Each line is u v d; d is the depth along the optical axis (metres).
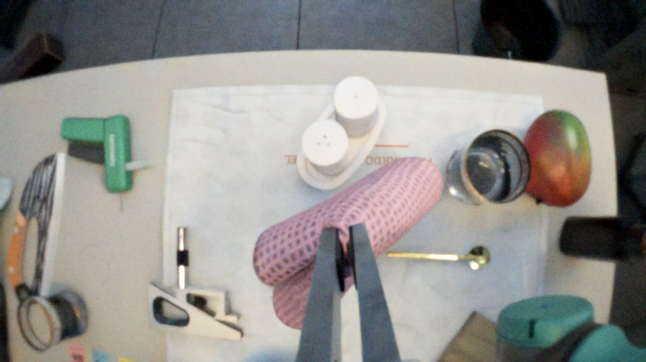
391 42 1.358
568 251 0.417
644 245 0.274
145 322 0.463
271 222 0.465
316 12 1.386
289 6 1.395
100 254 0.475
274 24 1.391
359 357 0.443
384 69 0.477
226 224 0.468
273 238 0.235
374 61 0.479
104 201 0.482
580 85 0.461
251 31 1.393
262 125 0.477
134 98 0.494
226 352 0.452
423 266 0.450
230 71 0.489
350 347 0.445
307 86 0.478
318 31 1.378
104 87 0.499
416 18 1.363
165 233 0.470
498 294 0.440
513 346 0.258
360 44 1.364
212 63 0.491
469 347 0.421
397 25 1.364
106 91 0.499
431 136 0.464
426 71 0.474
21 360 0.467
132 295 0.467
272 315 0.454
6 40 1.499
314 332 0.115
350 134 0.438
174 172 0.477
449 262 0.448
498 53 1.125
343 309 0.450
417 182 0.278
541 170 0.382
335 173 0.445
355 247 0.167
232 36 1.396
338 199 0.230
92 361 0.461
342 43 1.368
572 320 0.235
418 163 0.304
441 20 1.358
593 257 0.365
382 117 0.450
